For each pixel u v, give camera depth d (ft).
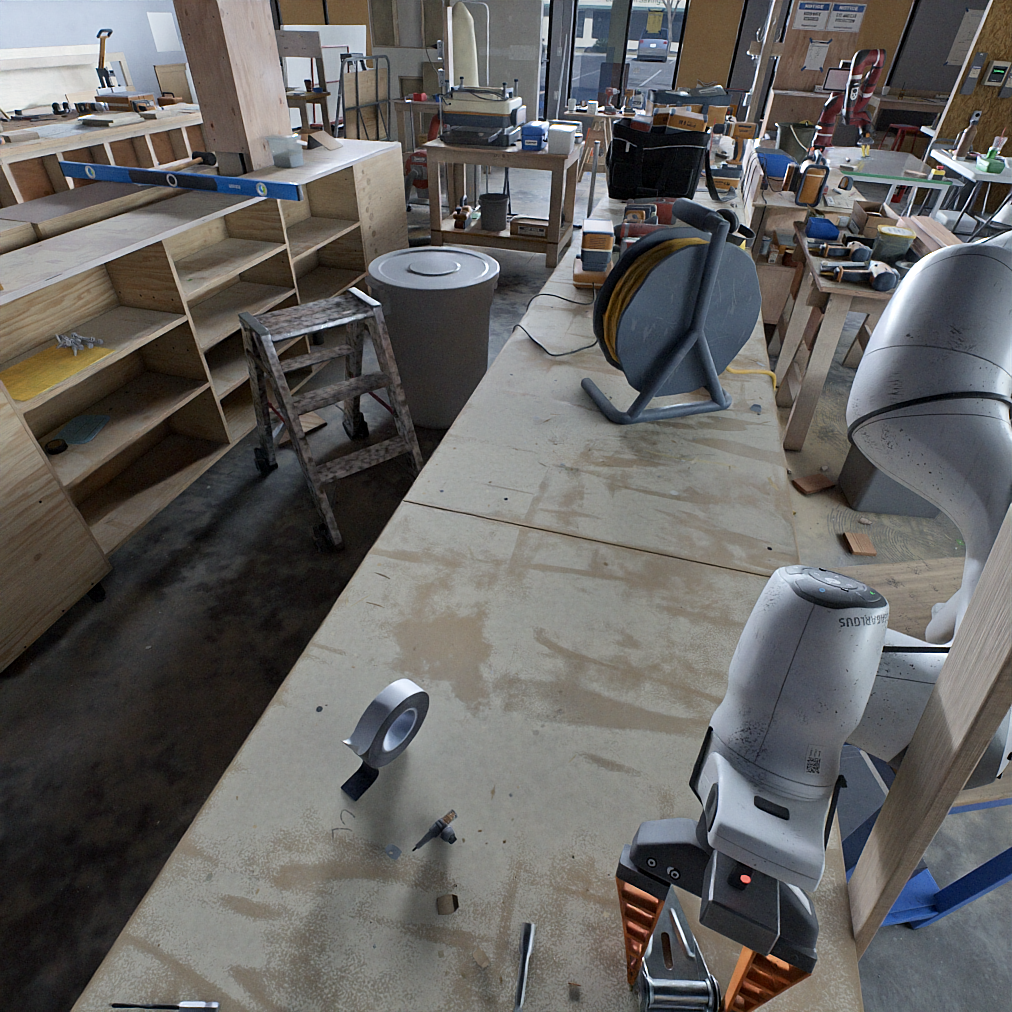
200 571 6.720
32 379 5.522
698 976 1.501
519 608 2.448
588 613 2.437
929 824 1.131
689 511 2.959
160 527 7.269
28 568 5.312
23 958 3.906
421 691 1.882
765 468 3.262
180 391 7.155
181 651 5.876
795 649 1.208
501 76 25.136
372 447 7.067
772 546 2.776
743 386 3.993
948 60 25.627
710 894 1.143
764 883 1.183
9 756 4.987
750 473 3.222
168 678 5.634
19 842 4.467
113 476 7.353
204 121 8.480
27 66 20.333
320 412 9.438
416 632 2.341
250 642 5.985
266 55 8.488
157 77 26.997
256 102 8.499
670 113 7.255
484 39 24.448
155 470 7.506
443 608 2.438
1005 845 4.625
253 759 1.924
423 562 2.640
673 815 1.821
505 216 15.224
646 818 1.812
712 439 3.475
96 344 6.137
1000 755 1.220
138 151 13.474
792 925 1.287
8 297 4.835
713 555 2.720
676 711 2.099
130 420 6.629
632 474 3.188
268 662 5.808
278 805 1.813
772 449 3.409
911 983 3.928
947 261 1.469
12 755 4.995
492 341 11.642
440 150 14.092
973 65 19.257
